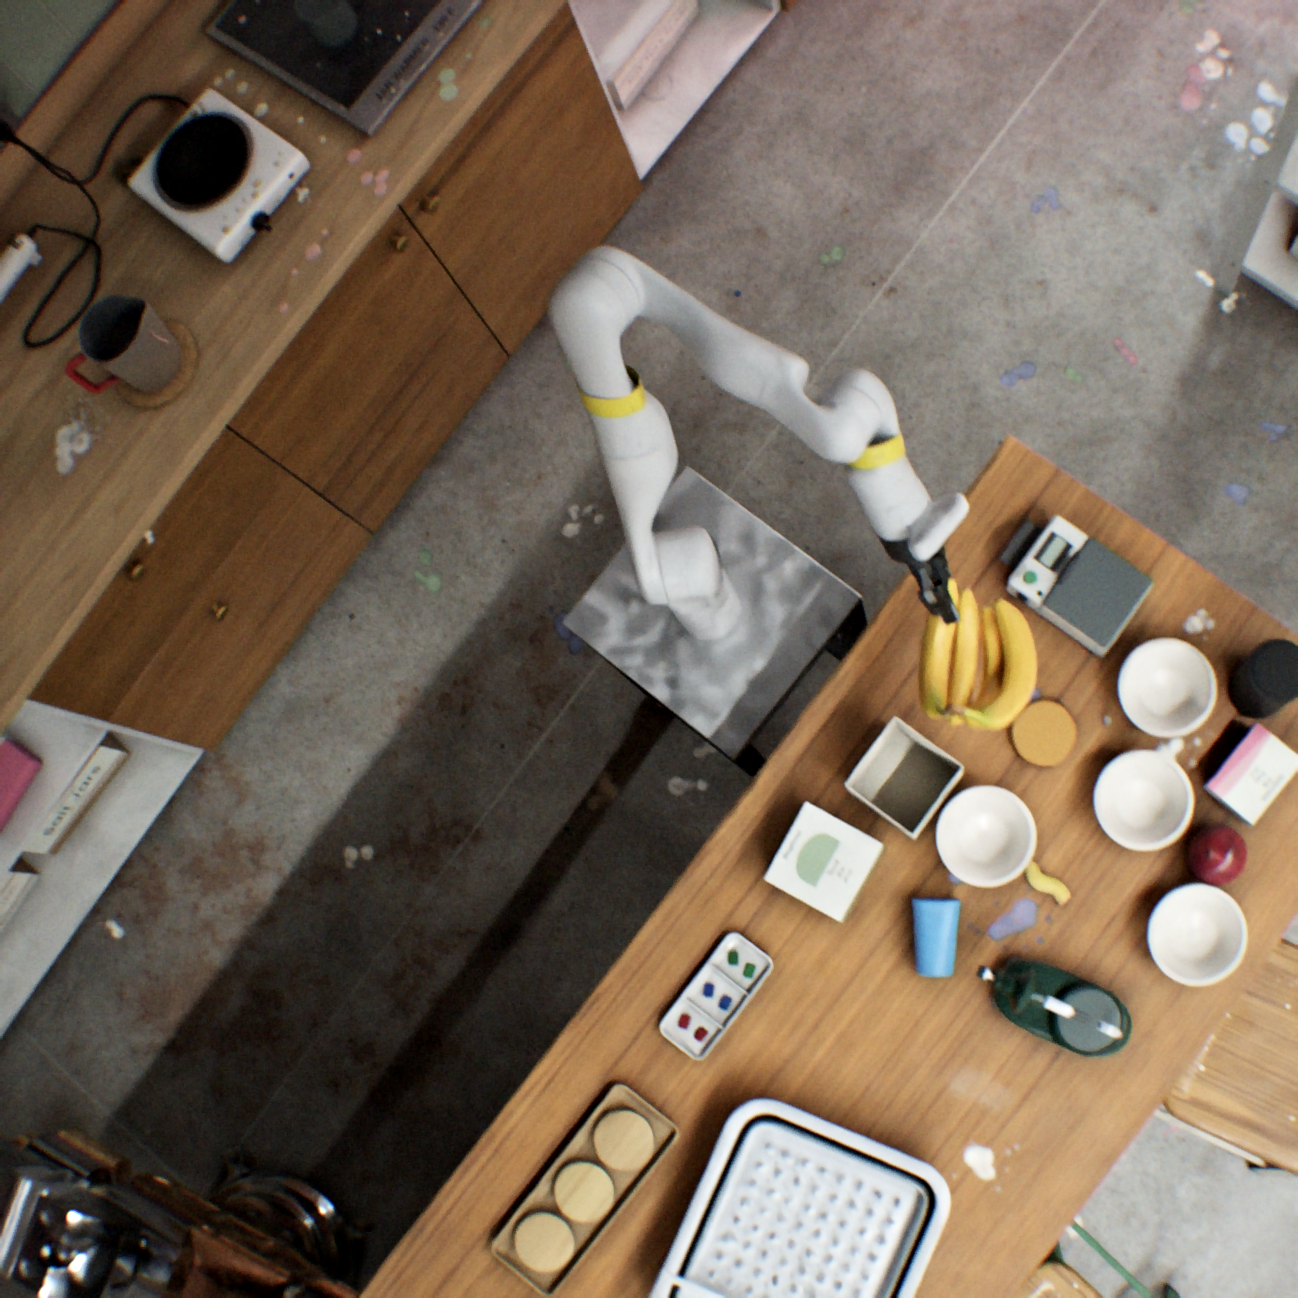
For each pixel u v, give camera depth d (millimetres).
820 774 2194
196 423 2451
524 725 3227
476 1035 3137
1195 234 3171
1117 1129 2049
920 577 1892
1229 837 2023
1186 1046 2053
